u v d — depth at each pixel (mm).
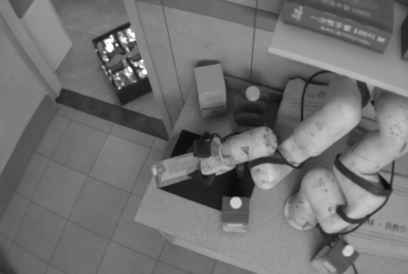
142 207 1195
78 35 2636
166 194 1211
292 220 1143
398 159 1219
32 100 2074
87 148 2229
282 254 1108
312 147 797
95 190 2109
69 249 1959
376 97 741
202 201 1193
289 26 720
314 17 674
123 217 2034
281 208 1172
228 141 970
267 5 951
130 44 2373
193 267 1900
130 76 2276
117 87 2246
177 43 1268
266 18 998
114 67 2299
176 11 1111
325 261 939
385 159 748
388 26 634
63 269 1907
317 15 666
